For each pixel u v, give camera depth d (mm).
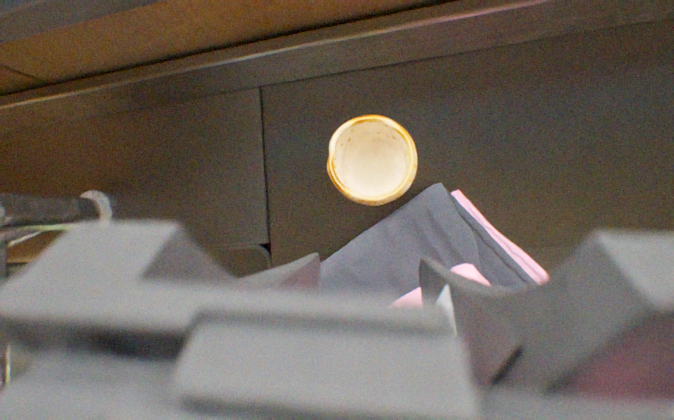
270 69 238
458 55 237
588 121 217
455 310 95
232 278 66
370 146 238
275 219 263
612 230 212
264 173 267
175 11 186
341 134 208
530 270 215
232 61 222
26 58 222
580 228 216
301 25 210
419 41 214
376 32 201
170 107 288
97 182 302
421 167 240
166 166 287
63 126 314
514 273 207
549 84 223
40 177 318
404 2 195
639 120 211
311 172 258
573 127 219
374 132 224
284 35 220
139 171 293
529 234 222
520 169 225
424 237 211
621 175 212
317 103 259
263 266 428
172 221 283
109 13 178
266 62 227
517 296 59
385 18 199
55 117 296
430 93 240
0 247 216
